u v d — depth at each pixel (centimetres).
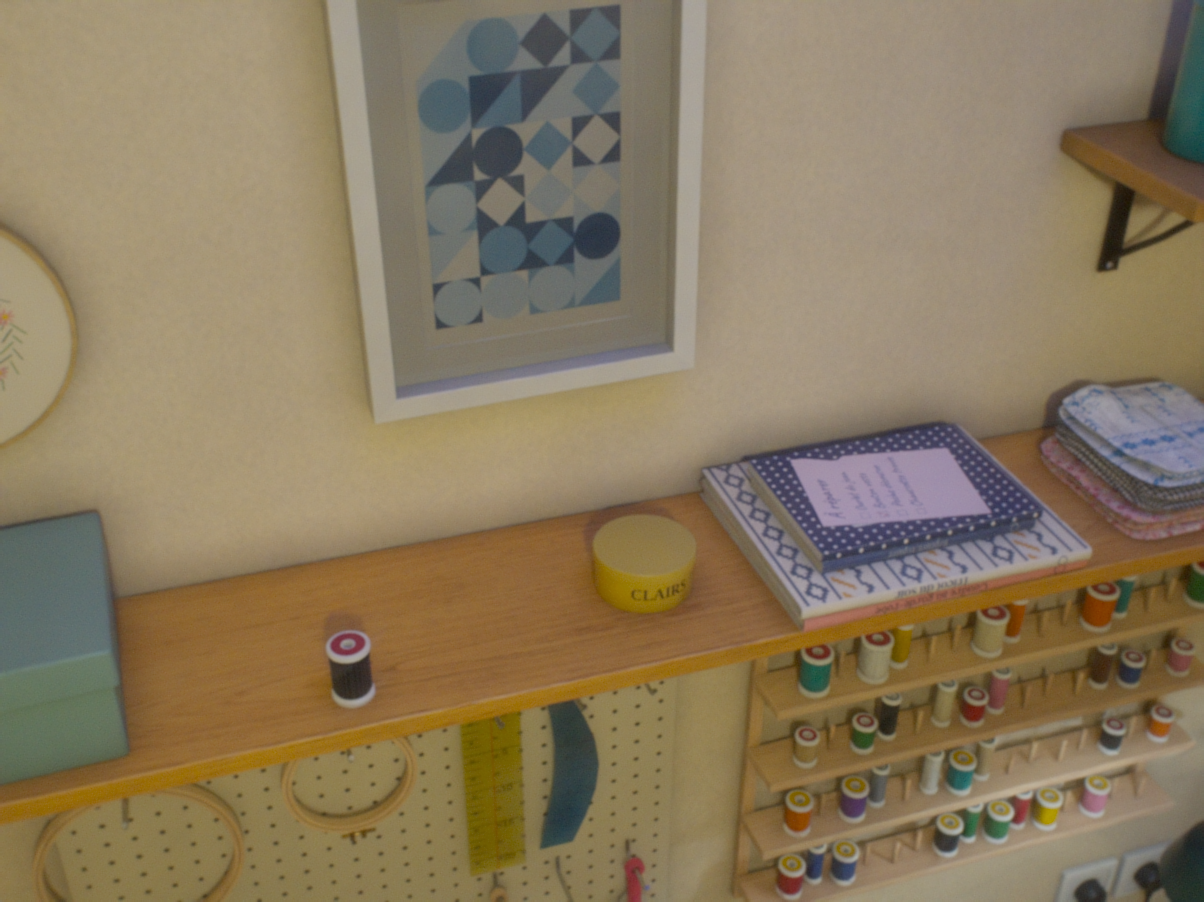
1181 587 154.1
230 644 109.4
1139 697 154.4
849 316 123.3
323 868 136.3
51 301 98.5
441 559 119.0
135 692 104.7
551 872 147.1
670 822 151.7
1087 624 147.7
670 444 124.5
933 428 127.7
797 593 110.0
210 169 98.9
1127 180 112.7
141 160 97.1
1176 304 134.7
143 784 97.8
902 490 118.9
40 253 97.4
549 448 120.7
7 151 94.0
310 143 100.2
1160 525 120.9
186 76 95.1
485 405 116.3
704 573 117.1
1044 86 117.0
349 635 102.6
